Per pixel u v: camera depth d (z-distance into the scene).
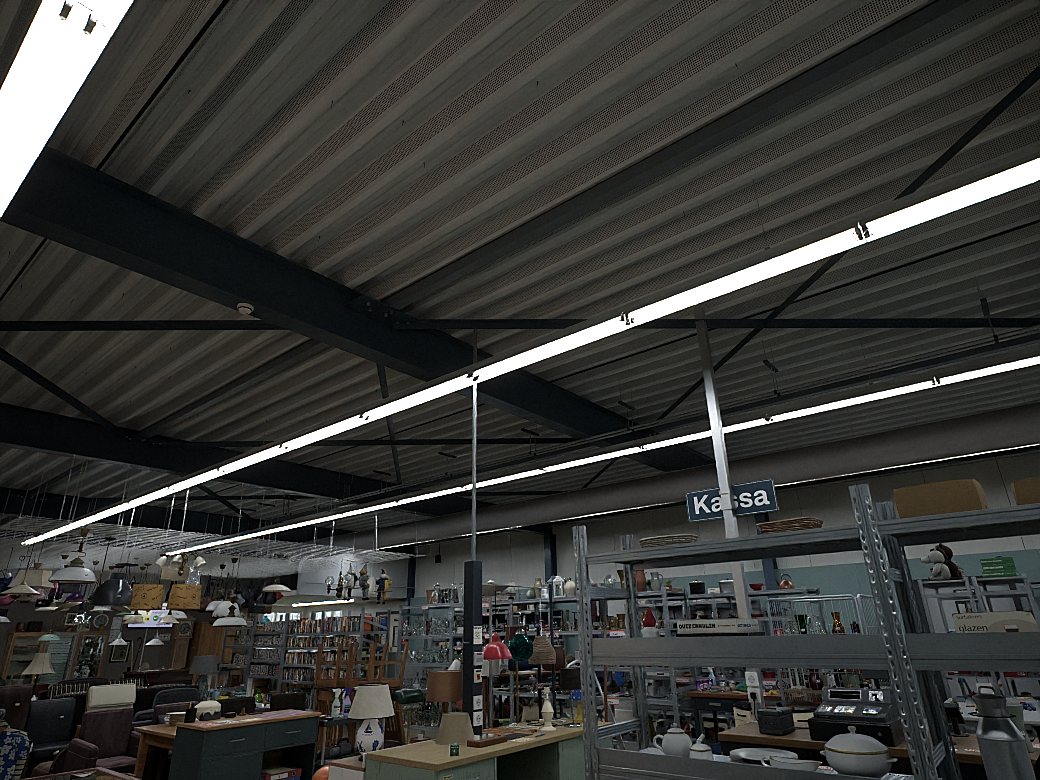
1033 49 3.064
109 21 2.099
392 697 4.116
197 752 4.489
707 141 3.256
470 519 10.715
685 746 2.469
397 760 3.425
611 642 2.574
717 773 2.171
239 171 3.563
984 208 4.084
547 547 14.049
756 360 6.344
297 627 11.661
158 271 3.698
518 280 4.755
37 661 9.760
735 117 3.161
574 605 13.342
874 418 8.109
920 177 3.515
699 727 6.492
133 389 6.587
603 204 3.719
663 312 4.106
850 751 2.049
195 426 8.075
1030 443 6.156
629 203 3.890
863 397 5.699
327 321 4.614
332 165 3.516
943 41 2.858
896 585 2.325
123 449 7.755
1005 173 2.973
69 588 11.320
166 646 16.365
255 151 3.449
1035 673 6.674
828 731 3.261
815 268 4.722
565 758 4.053
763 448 9.516
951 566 7.246
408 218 4.197
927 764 1.804
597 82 3.043
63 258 4.541
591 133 3.383
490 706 4.698
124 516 11.909
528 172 3.652
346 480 10.252
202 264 3.946
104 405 7.094
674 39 2.813
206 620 17.303
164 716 6.283
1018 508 1.837
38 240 4.111
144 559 10.479
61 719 7.253
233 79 3.044
